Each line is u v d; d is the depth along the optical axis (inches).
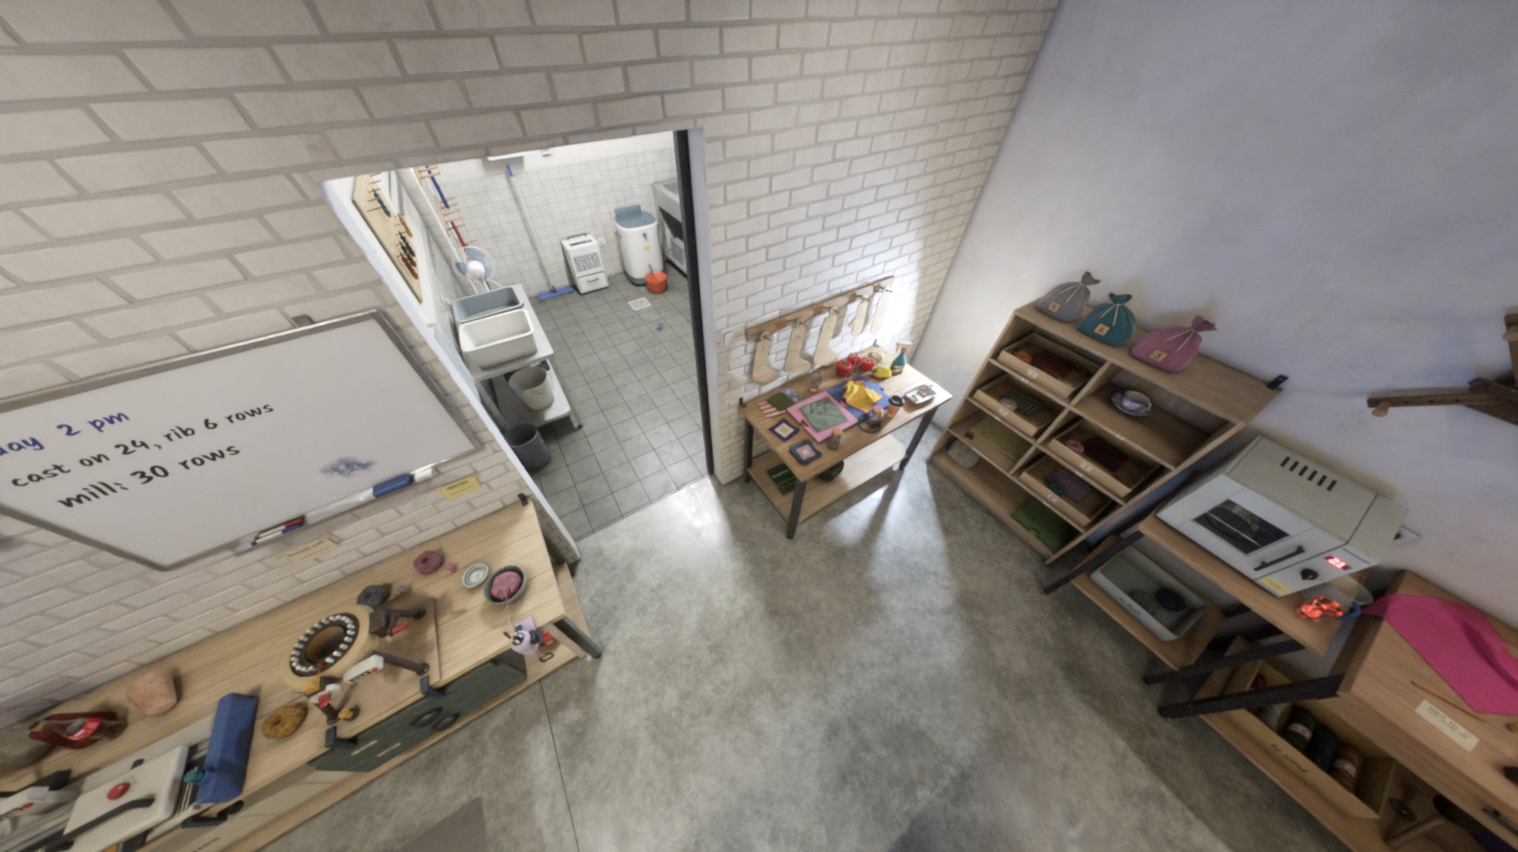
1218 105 55.78
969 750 69.62
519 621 57.73
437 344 51.74
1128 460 79.30
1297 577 54.73
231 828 55.06
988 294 93.15
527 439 112.12
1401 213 47.67
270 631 57.06
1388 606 53.88
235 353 38.63
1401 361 51.43
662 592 88.52
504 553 64.83
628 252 171.04
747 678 77.23
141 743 48.54
